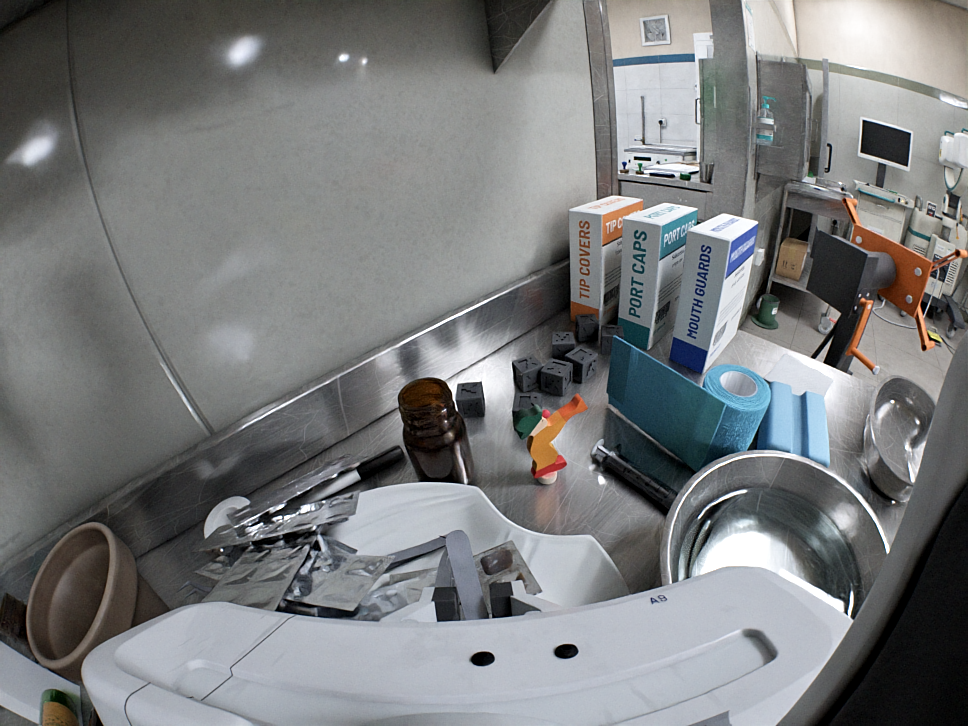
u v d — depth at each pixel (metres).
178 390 0.226
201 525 0.249
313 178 0.247
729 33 0.777
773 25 1.023
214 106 0.174
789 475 0.178
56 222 0.123
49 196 0.112
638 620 0.077
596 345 0.421
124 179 0.151
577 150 0.427
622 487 0.256
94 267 0.155
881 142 1.504
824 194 1.381
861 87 1.494
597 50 0.378
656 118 3.316
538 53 0.328
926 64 0.822
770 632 0.052
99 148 0.129
